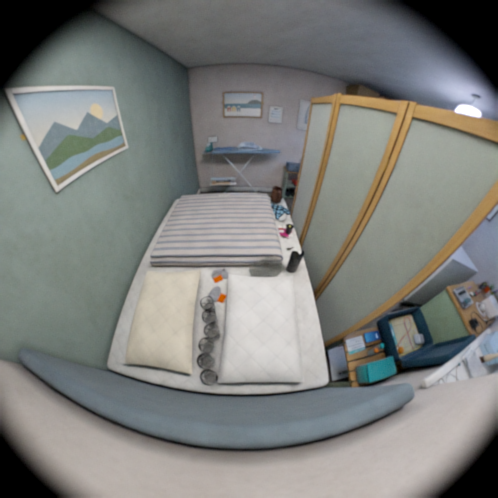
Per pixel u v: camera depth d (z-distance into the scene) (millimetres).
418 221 378
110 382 376
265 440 200
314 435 199
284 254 1266
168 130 1374
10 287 207
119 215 918
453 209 232
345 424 204
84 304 606
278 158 2539
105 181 717
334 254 1028
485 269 808
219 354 788
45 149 268
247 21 424
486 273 791
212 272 1126
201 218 1401
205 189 2992
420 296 1240
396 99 1156
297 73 1354
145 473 89
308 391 661
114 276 895
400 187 439
